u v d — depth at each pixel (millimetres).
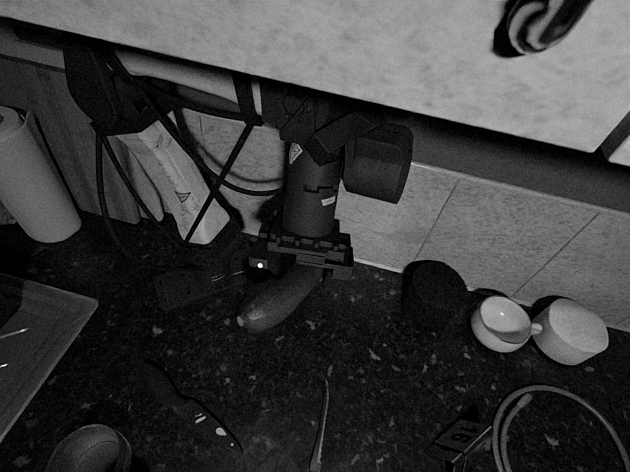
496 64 138
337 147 311
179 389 560
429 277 646
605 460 566
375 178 334
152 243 723
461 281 653
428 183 570
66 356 572
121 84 397
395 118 510
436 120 498
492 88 144
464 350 655
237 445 516
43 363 558
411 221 639
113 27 162
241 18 147
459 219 610
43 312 617
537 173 523
